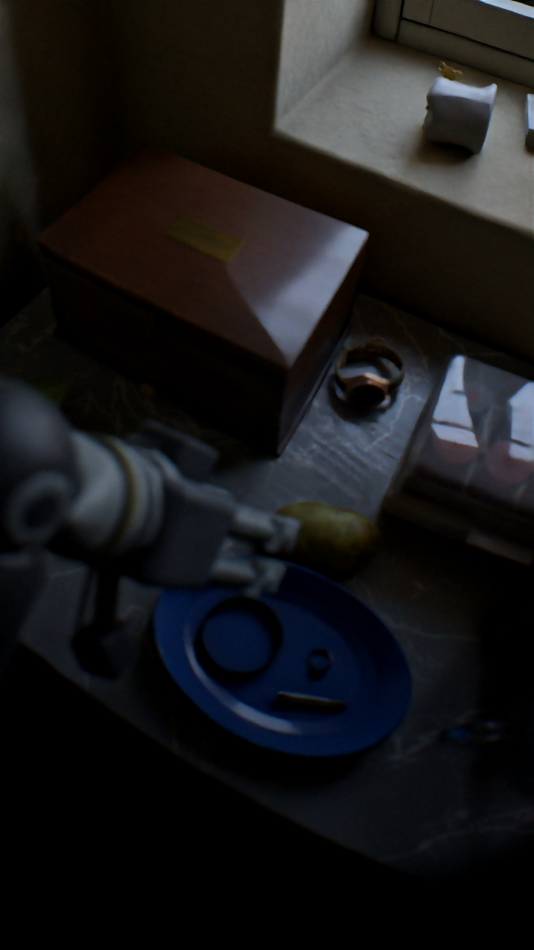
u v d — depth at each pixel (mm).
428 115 771
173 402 616
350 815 305
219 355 540
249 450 584
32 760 780
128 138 895
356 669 405
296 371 531
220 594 454
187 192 672
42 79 750
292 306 559
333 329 632
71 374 637
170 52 781
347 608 440
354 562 466
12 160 743
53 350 659
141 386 597
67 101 802
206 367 560
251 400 553
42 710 836
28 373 630
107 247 598
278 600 455
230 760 340
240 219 645
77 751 810
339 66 878
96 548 235
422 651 421
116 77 852
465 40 892
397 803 313
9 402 220
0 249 765
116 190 665
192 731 358
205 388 580
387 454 587
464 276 703
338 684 394
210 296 561
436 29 909
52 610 428
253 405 556
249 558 333
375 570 485
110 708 366
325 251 617
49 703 835
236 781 326
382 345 674
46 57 745
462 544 506
